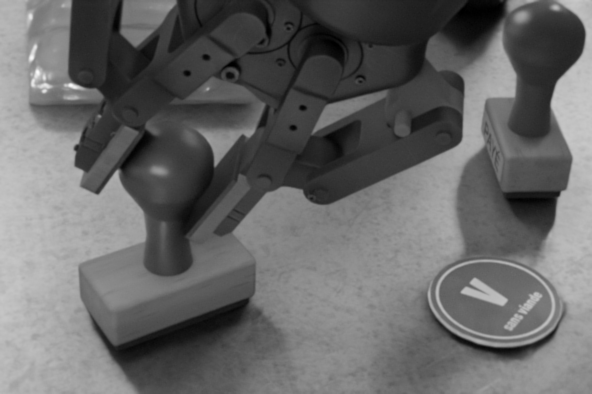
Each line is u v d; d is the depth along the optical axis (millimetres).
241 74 421
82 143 455
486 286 522
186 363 487
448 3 373
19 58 643
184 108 616
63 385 476
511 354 498
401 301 518
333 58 401
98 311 488
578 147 605
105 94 438
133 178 459
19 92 620
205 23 408
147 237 486
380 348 497
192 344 495
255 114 614
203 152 464
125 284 485
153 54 443
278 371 486
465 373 489
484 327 504
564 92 640
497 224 559
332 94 411
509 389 484
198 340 496
